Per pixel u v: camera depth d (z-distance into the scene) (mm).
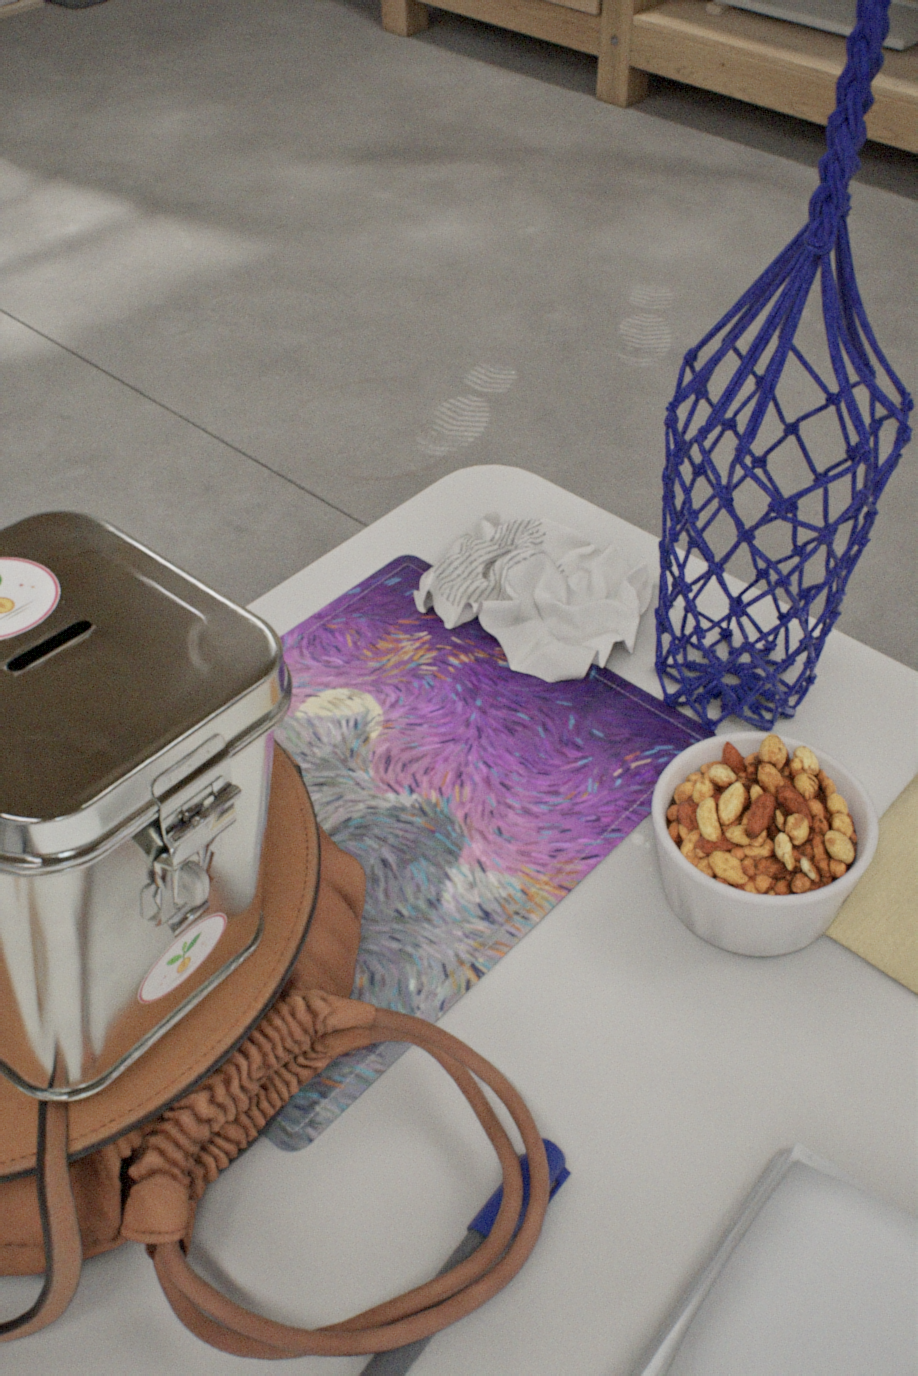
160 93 3160
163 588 395
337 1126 503
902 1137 498
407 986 545
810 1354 418
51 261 2555
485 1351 445
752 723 647
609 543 754
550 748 639
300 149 2923
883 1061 521
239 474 2050
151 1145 439
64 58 3330
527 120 3030
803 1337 423
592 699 663
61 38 3433
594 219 2668
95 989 386
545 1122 503
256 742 391
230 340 2338
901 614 1806
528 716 655
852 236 2607
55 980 373
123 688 361
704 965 553
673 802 566
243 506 1991
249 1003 455
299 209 2709
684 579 590
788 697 629
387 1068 519
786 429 613
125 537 411
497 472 804
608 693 666
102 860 351
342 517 1970
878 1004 539
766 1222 457
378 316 2395
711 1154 494
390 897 577
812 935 547
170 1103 431
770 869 523
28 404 2195
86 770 338
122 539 410
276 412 2173
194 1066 438
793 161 2860
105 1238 451
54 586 388
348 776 627
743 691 666
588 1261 466
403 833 602
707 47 2839
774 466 2055
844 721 653
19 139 2972
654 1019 535
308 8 3586
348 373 2257
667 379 2237
